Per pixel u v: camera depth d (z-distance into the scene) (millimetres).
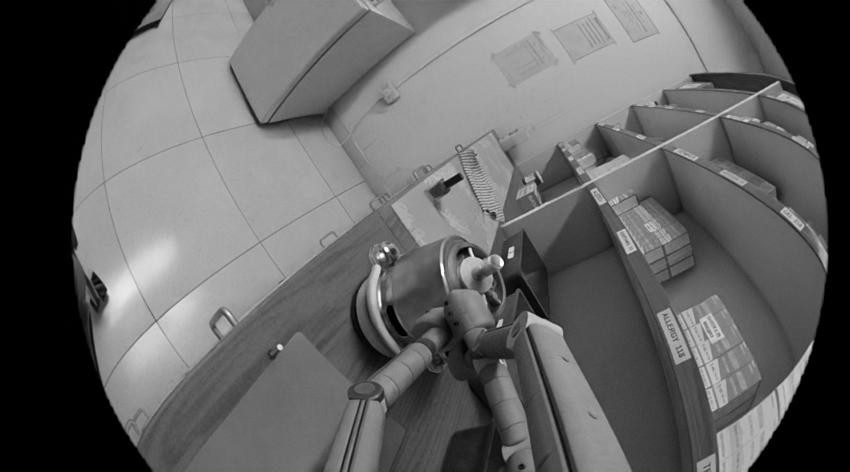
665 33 994
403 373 117
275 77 1094
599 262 729
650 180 639
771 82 348
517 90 1423
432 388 324
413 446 255
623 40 1117
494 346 111
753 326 256
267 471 129
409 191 479
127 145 536
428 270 226
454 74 1465
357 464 60
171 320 612
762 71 710
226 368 152
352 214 1654
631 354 427
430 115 1605
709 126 514
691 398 148
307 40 982
